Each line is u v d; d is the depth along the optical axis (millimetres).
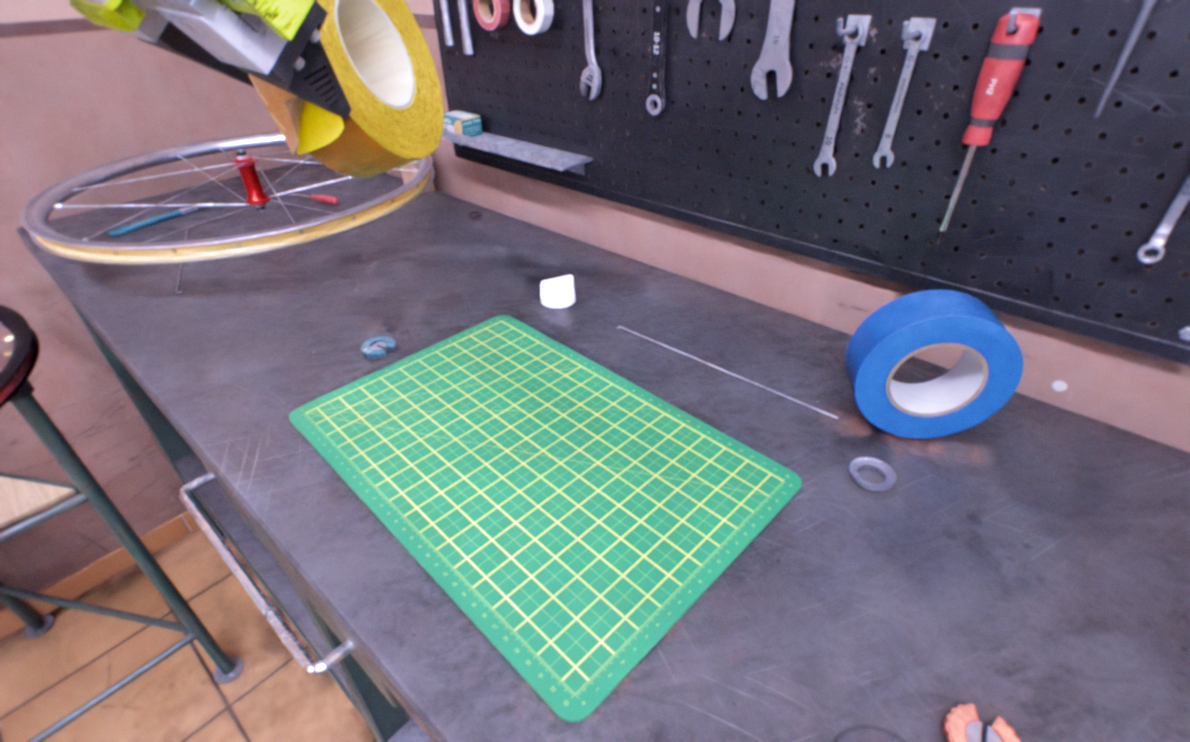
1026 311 595
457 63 996
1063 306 572
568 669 395
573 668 395
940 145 580
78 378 1282
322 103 284
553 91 882
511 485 533
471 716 374
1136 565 458
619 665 396
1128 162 494
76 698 1251
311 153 335
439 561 467
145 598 1445
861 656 402
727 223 783
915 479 536
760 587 447
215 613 1409
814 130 654
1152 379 565
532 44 868
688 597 437
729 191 759
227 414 628
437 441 583
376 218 897
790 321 768
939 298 516
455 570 460
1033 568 457
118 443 1392
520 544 479
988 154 557
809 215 702
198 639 1195
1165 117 468
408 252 966
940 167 588
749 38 656
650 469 547
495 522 498
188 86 1228
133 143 1197
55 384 1256
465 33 926
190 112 1248
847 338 732
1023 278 583
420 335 753
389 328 769
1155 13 447
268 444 588
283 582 1131
